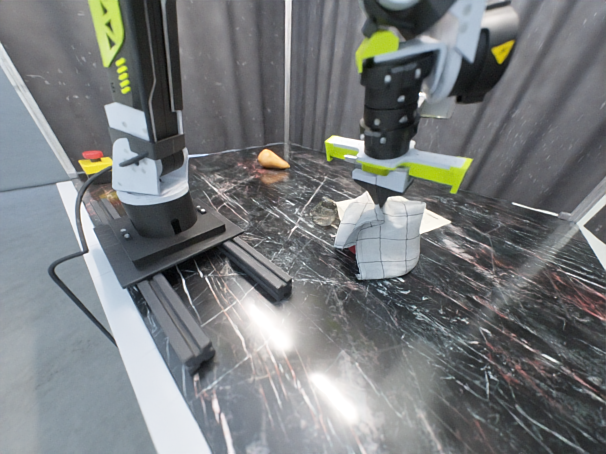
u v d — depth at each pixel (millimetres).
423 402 210
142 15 191
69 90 570
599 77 494
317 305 298
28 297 1072
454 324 287
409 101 199
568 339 280
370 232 348
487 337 275
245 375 219
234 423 187
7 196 1902
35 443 654
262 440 179
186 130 826
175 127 282
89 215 448
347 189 677
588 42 483
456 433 192
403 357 246
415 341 263
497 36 161
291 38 962
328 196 620
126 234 311
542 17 515
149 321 261
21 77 503
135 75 208
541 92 556
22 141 1930
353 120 925
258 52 894
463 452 182
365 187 307
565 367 249
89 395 761
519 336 279
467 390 222
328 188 673
